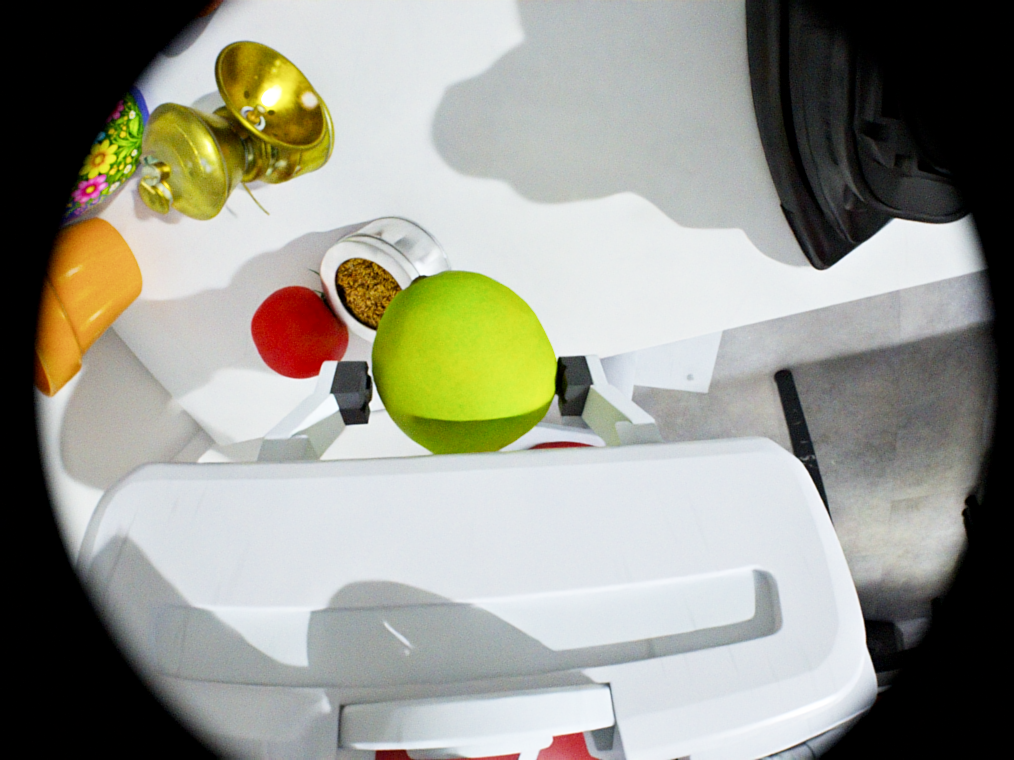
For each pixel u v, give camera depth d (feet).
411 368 0.433
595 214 0.684
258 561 0.292
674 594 0.307
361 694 0.243
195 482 0.328
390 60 0.619
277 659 0.257
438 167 0.711
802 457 2.637
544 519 0.333
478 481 0.351
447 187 0.729
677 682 0.258
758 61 0.458
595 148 0.622
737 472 0.374
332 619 0.279
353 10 0.582
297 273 0.960
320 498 0.330
